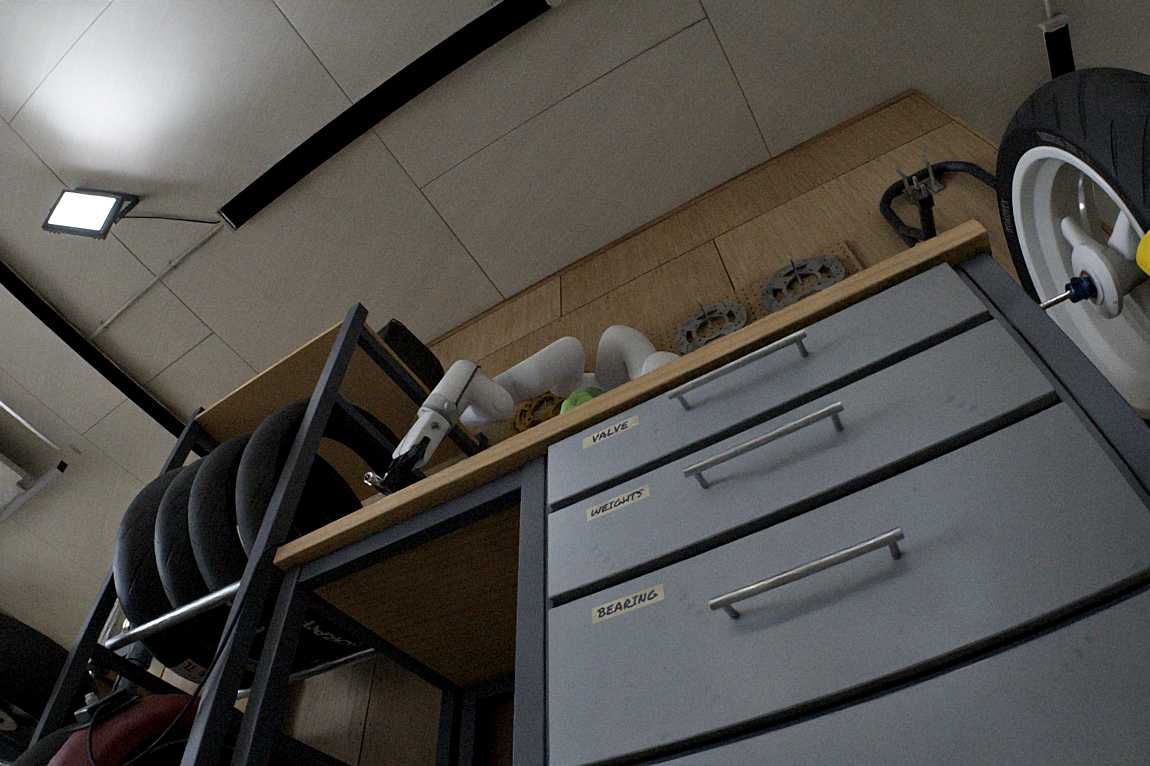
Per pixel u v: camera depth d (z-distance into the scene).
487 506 0.970
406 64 2.134
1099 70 0.770
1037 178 0.997
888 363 0.730
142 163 2.270
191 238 2.490
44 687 1.304
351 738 1.562
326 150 2.258
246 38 2.026
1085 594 0.453
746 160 2.415
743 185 2.381
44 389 2.932
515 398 1.485
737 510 0.694
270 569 1.126
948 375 0.661
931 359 0.687
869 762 0.463
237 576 1.294
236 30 2.005
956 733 0.443
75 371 2.874
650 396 0.900
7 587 4.056
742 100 2.267
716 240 2.222
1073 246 1.045
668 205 2.525
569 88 2.221
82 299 2.625
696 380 0.809
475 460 0.993
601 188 2.469
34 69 1.982
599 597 0.712
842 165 2.133
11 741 1.224
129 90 2.087
